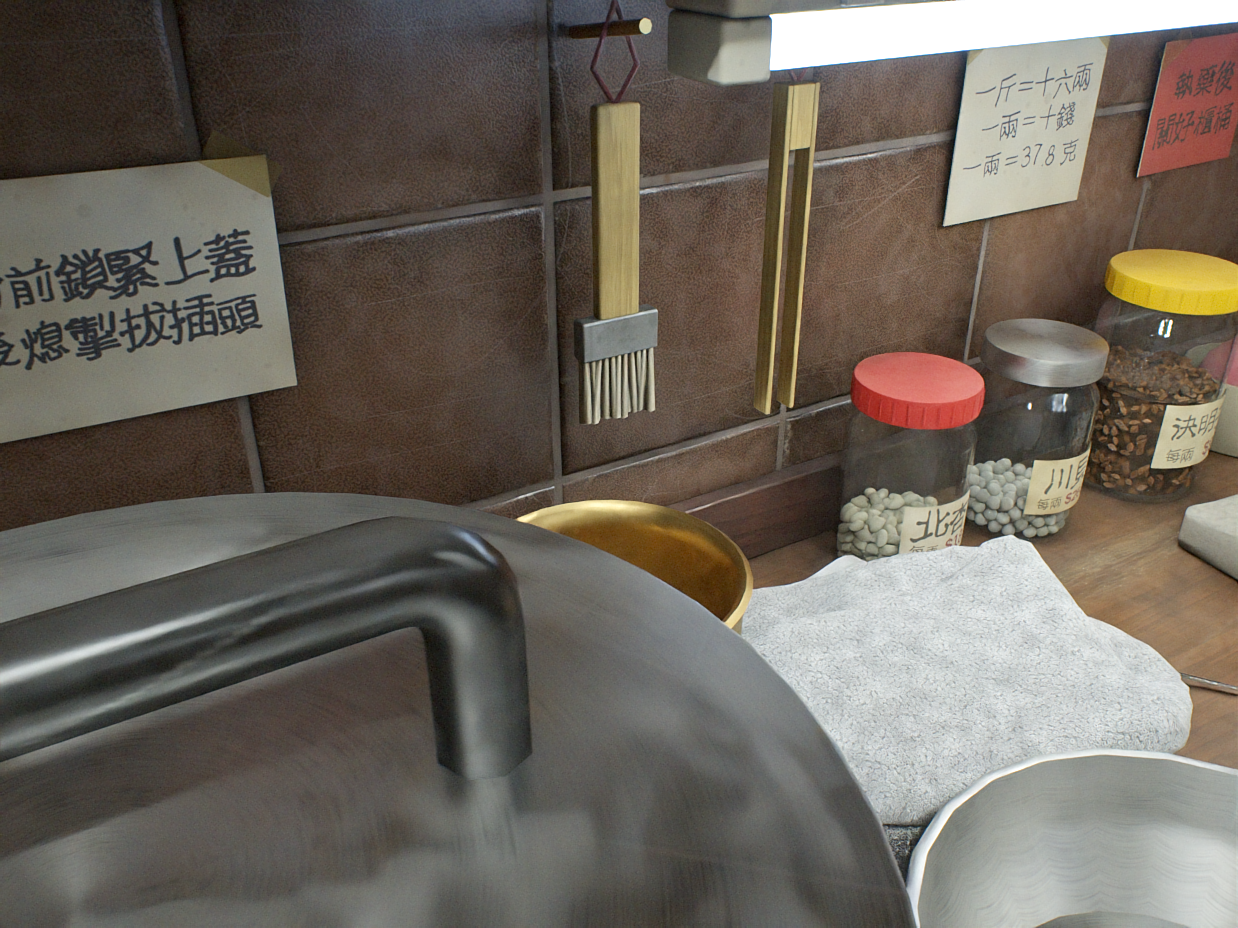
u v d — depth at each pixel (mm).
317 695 136
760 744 128
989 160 644
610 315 502
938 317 687
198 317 442
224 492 485
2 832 117
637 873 112
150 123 408
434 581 108
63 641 93
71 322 417
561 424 569
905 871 420
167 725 132
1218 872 347
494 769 123
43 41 379
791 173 577
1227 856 346
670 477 624
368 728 131
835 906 108
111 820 118
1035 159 665
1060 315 753
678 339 584
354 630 105
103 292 419
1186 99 717
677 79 517
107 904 109
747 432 642
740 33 296
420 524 110
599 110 456
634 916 107
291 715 133
